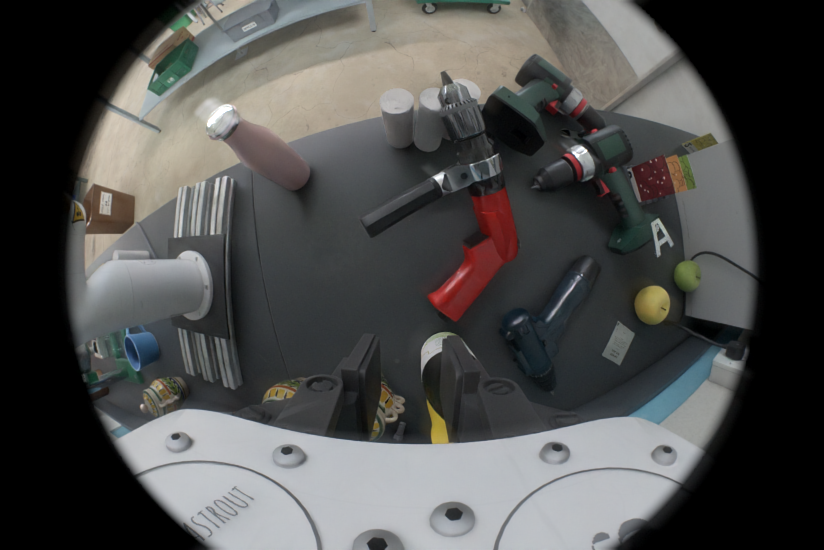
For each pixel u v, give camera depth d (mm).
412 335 361
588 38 776
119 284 148
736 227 180
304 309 361
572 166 302
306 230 357
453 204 355
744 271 164
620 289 358
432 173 354
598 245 356
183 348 334
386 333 361
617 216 354
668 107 569
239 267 359
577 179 310
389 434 367
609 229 355
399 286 359
